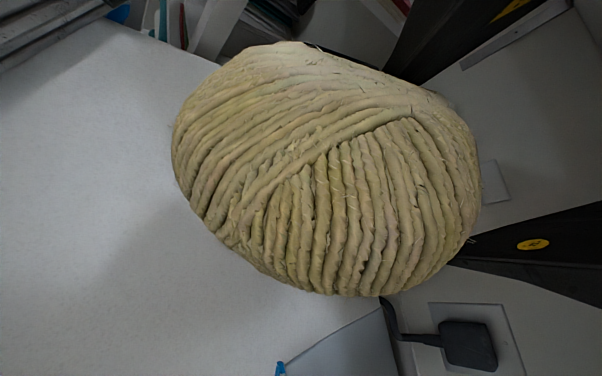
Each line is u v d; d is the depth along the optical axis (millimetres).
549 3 363
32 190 208
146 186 265
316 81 62
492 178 399
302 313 343
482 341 369
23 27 213
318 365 327
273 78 66
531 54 375
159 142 288
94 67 268
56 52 249
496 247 77
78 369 194
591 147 325
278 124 59
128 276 232
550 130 355
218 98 71
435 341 421
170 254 260
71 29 257
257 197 57
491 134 408
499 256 72
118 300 222
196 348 249
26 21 215
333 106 59
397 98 64
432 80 485
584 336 321
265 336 299
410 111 63
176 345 239
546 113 359
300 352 322
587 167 327
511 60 393
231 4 319
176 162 81
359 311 417
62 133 232
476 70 429
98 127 253
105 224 232
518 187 378
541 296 353
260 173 58
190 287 262
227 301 283
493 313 390
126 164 259
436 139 62
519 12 75
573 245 62
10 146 207
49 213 210
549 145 355
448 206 59
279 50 73
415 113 63
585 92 332
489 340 375
